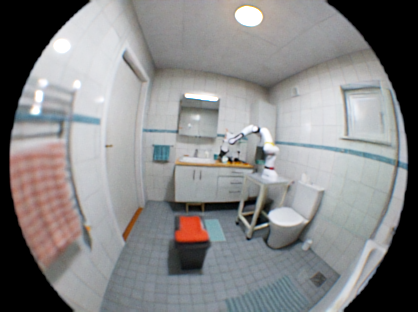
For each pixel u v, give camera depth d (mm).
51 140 209
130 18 345
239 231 1461
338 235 594
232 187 1801
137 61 894
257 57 1163
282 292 477
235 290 608
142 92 1407
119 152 1128
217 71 1746
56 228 151
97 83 468
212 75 1812
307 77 1033
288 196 1563
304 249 922
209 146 2065
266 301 435
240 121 2078
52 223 136
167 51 1154
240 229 1504
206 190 1731
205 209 2003
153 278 644
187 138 1970
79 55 183
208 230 1451
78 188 436
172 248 1071
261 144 1883
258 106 1772
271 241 1109
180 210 1883
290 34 538
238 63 1415
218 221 1670
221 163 1765
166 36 837
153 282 602
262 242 1216
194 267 820
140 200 1716
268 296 481
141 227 1291
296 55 828
